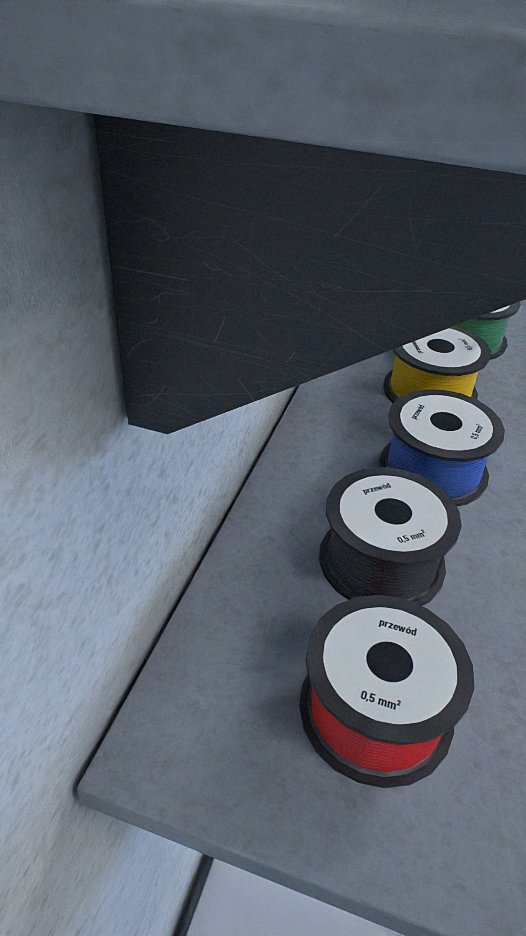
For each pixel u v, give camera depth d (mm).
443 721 338
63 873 381
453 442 510
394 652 368
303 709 391
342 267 227
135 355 281
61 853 371
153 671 410
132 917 557
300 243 227
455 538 435
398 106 109
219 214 230
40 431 248
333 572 474
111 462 311
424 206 206
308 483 544
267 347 257
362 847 339
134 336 275
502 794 362
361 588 453
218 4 110
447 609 453
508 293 214
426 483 474
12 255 209
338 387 649
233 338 259
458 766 372
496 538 505
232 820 346
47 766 326
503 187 196
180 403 289
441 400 551
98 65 121
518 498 540
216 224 233
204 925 738
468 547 497
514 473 563
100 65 121
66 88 126
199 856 790
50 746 323
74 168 228
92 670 349
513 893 326
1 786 286
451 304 222
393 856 336
